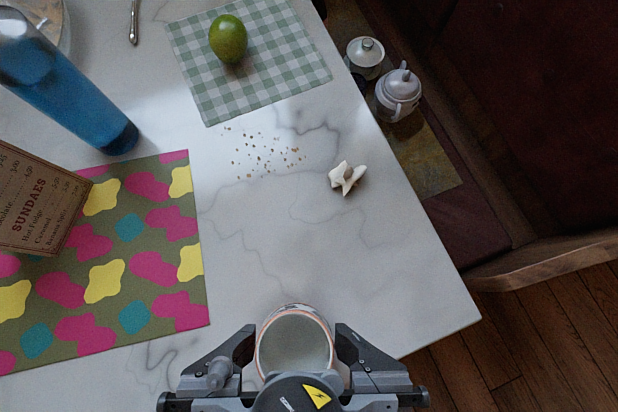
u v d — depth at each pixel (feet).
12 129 1.332
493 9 1.725
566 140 1.616
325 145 1.333
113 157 1.300
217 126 1.353
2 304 1.112
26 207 1.029
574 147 1.590
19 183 0.997
